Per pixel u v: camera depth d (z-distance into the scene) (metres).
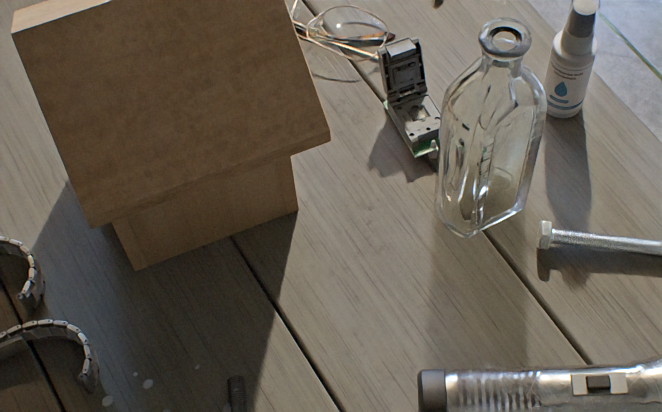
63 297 0.693
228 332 0.676
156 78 0.581
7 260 0.709
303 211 0.720
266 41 0.592
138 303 0.689
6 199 0.735
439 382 0.613
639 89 1.856
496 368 0.628
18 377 0.666
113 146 0.580
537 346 0.662
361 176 0.732
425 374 0.619
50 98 0.570
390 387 0.652
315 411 0.646
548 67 0.720
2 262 0.709
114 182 0.583
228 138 0.594
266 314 0.681
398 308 0.679
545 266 0.690
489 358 0.659
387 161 0.738
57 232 0.719
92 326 0.682
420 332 0.670
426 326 0.672
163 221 0.663
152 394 0.656
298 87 0.599
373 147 0.744
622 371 0.610
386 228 0.710
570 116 0.749
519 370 0.619
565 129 0.746
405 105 0.744
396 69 0.729
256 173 0.660
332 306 0.682
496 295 0.681
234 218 0.695
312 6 0.815
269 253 0.704
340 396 0.650
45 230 0.720
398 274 0.692
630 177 0.723
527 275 0.688
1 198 0.735
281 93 0.597
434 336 0.668
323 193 0.726
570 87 0.716
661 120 1.820
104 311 0.687
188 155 0.590
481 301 0.679
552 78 0.719
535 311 0.674
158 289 0.694
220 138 0.593
